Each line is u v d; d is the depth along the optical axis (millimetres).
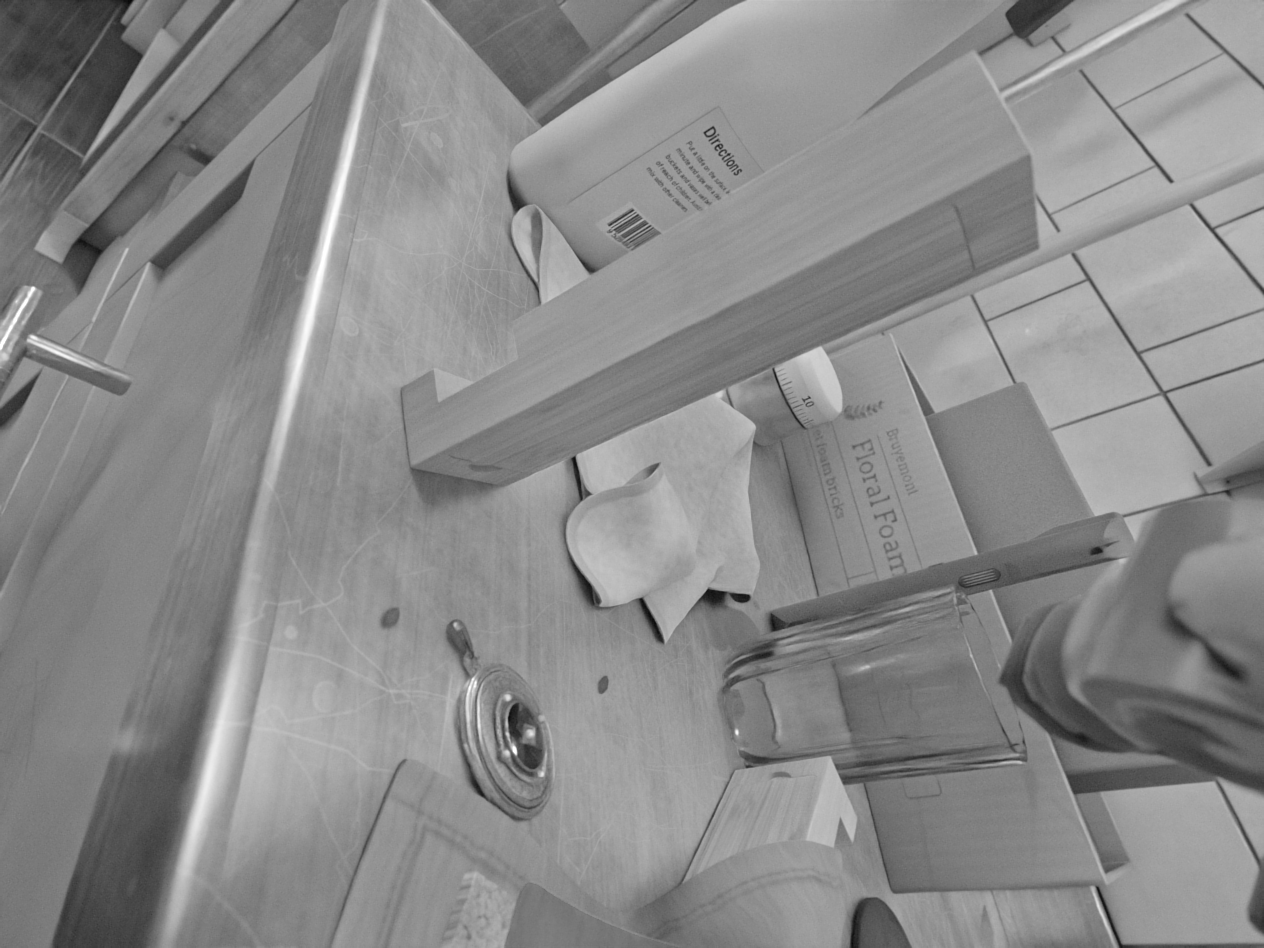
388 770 150
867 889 341
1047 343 695
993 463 436
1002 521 418
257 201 271
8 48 1074
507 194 300
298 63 849
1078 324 685
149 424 258
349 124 225
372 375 191
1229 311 615
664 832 223
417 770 154
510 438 185
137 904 110
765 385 439
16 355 237
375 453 181
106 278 397
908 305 161
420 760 158
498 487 219
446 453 185
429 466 191
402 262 221
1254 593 72
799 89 266
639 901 201
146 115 879
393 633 165
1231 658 72
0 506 310
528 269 288
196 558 152
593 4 816
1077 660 95
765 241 142
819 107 276
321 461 166
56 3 1172
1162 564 85
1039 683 113
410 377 204
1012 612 393
